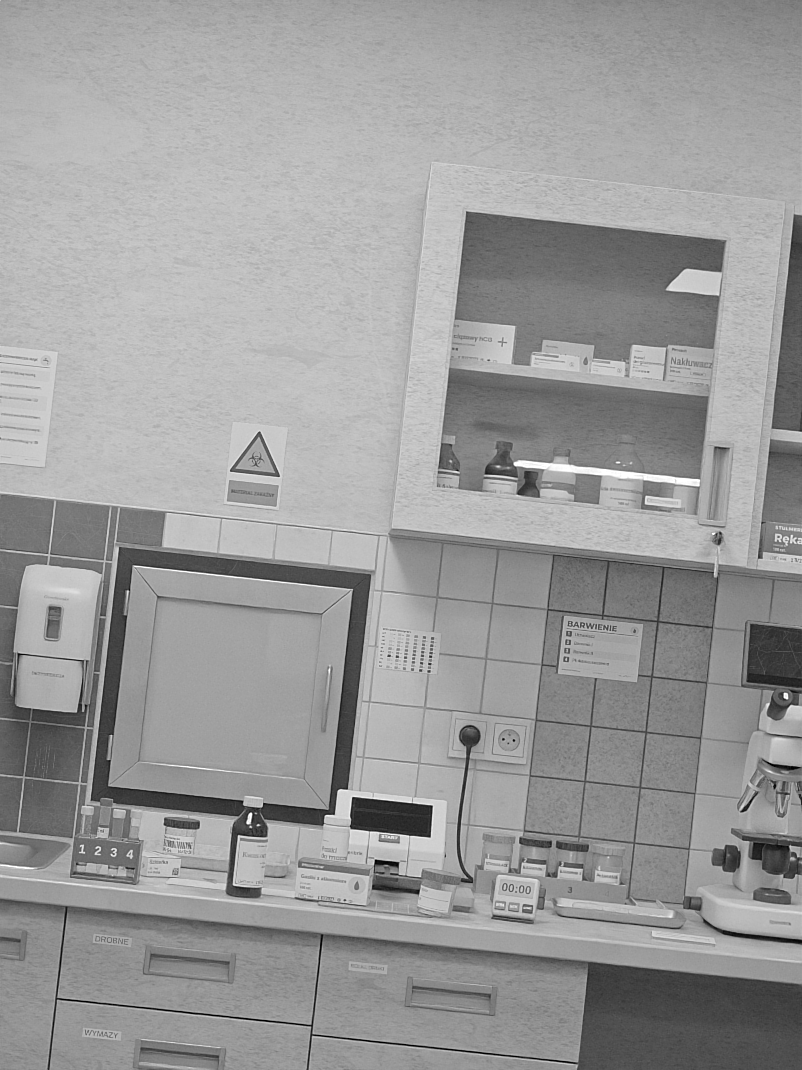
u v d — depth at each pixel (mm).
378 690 4417
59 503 4414
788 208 4147
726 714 4427
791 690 4135
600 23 4461
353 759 4421
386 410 4437
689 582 4432
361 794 4210
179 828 4201
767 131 4462
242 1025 3829
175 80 4444
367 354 4439
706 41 4464
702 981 4378
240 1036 3828
